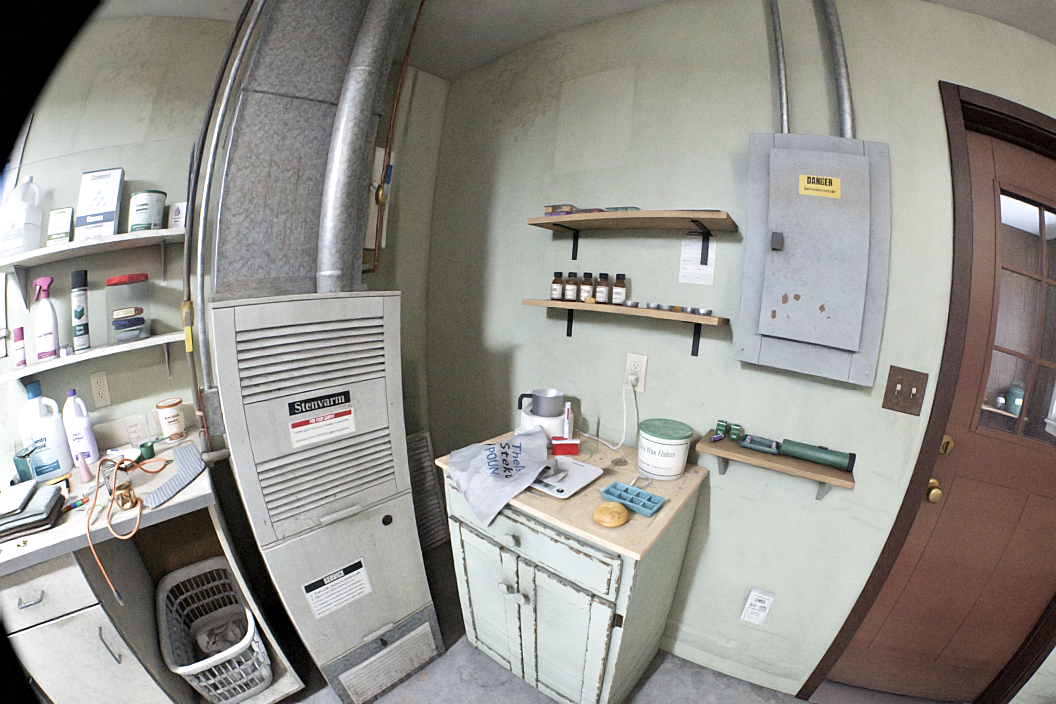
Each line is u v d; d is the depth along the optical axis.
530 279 1.312
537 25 0.974
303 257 0.757
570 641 0.855
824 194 0.673
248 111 0.475
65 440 0.318
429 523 1.803
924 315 0.682
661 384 1.121
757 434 0.989
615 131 1.023
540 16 0.917
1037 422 1.434
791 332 0.788
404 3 0.657
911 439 0.748
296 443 0.669
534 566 0.855
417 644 1.050
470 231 1.438
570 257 1.206
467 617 1.110
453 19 0.881
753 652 1.091
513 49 1.138
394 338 0.855
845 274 0.692
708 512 1.109
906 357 0.729
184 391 0.787
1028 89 0.278
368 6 0.537
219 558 0.884
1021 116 0.332
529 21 0.945
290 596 0.659
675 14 0.799
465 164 1.394
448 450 1.783
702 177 0.923
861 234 0.650
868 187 0.611
